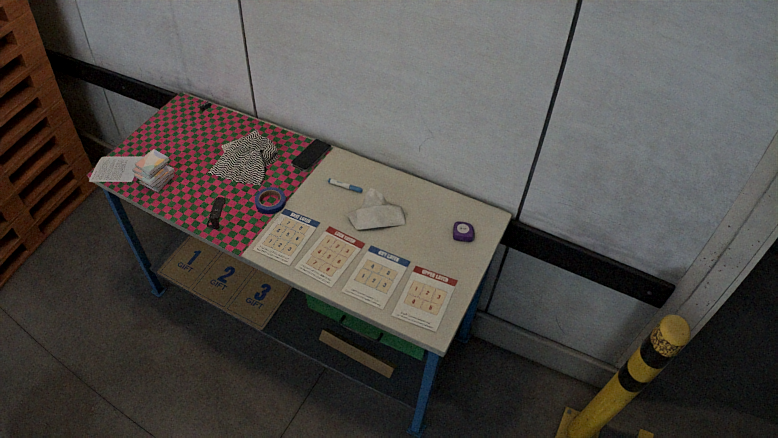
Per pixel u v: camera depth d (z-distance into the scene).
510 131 1.727
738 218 1.474
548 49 1.457
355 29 1.731
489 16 1.474
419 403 2.023
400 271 1.767
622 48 1.338
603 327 2.168
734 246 1.534
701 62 1.239
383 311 1.669
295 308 2.438
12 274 2.721
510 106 1.659
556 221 1.898
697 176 1.477
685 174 1.496
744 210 1.444
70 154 2.886
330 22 1.757
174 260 2.578
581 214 1.818
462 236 1.839
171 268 2.546
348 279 1.743
